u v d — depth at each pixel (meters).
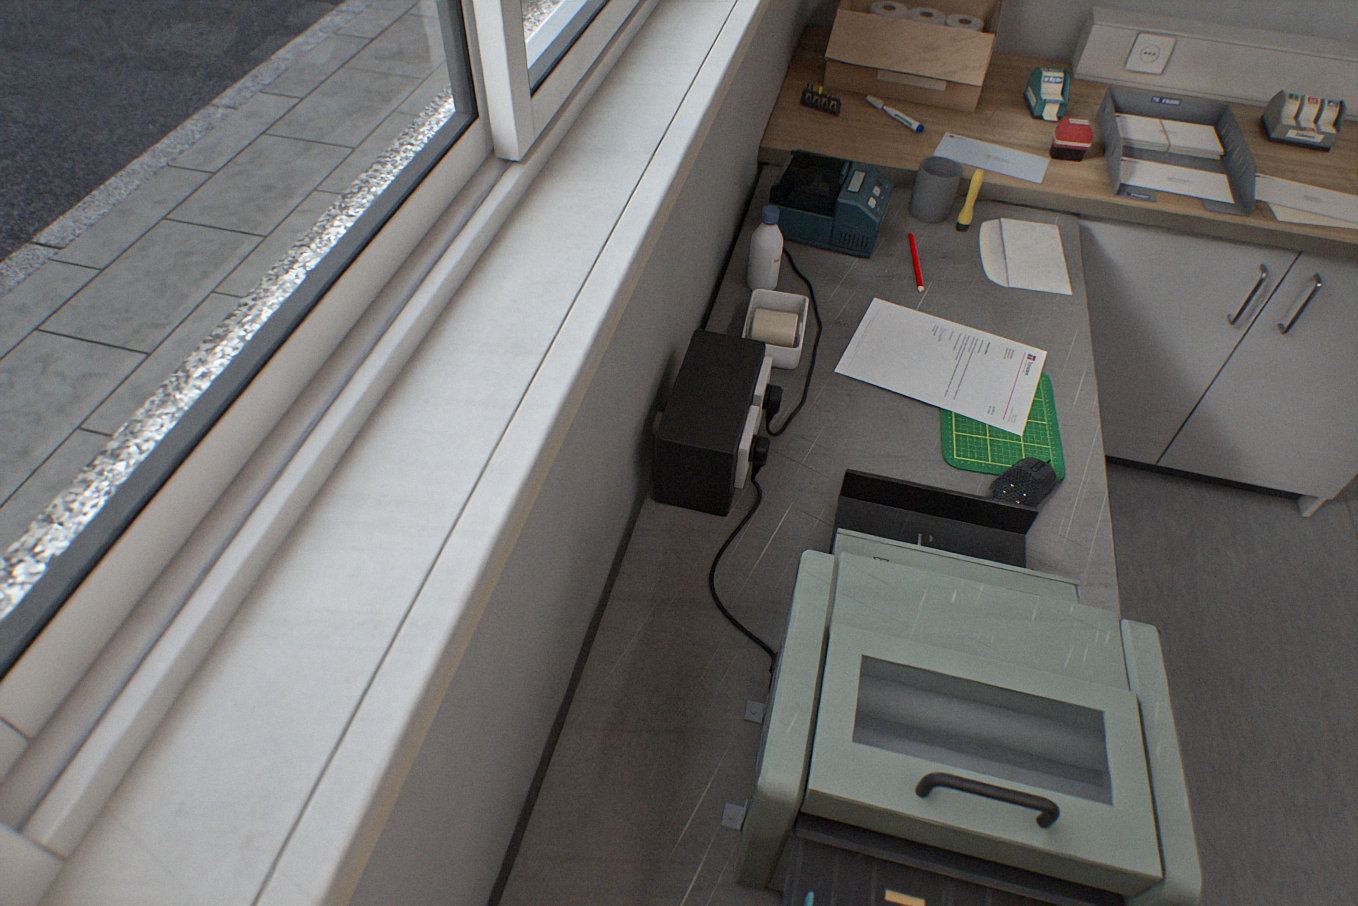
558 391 0.646
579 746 0.931
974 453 1.230
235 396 0.533
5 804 0.410
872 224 1.481
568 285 0.732
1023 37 2.042
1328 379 1.816
